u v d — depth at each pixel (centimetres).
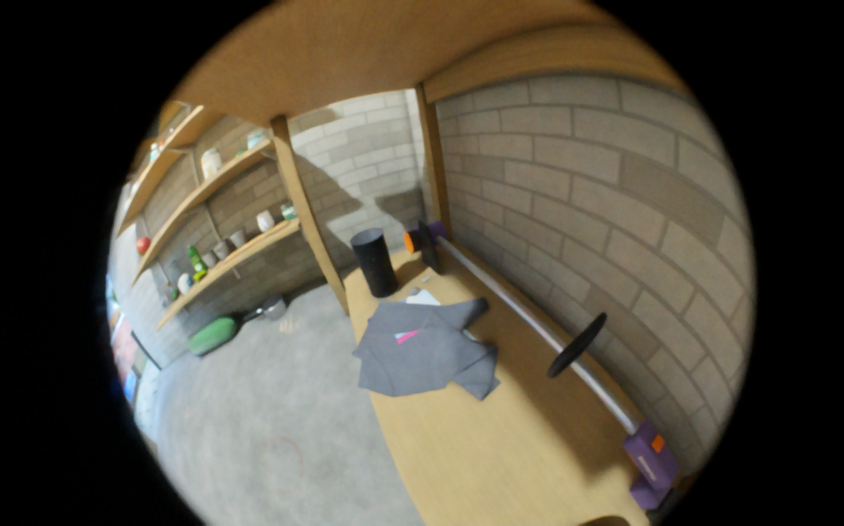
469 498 22.1
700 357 10.7
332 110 66.5
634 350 29.2
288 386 60.1
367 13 7.0
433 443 31.5
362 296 67.4
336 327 81.5
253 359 70.6
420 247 70.5
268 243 65.0
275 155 62.6
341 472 37.7
